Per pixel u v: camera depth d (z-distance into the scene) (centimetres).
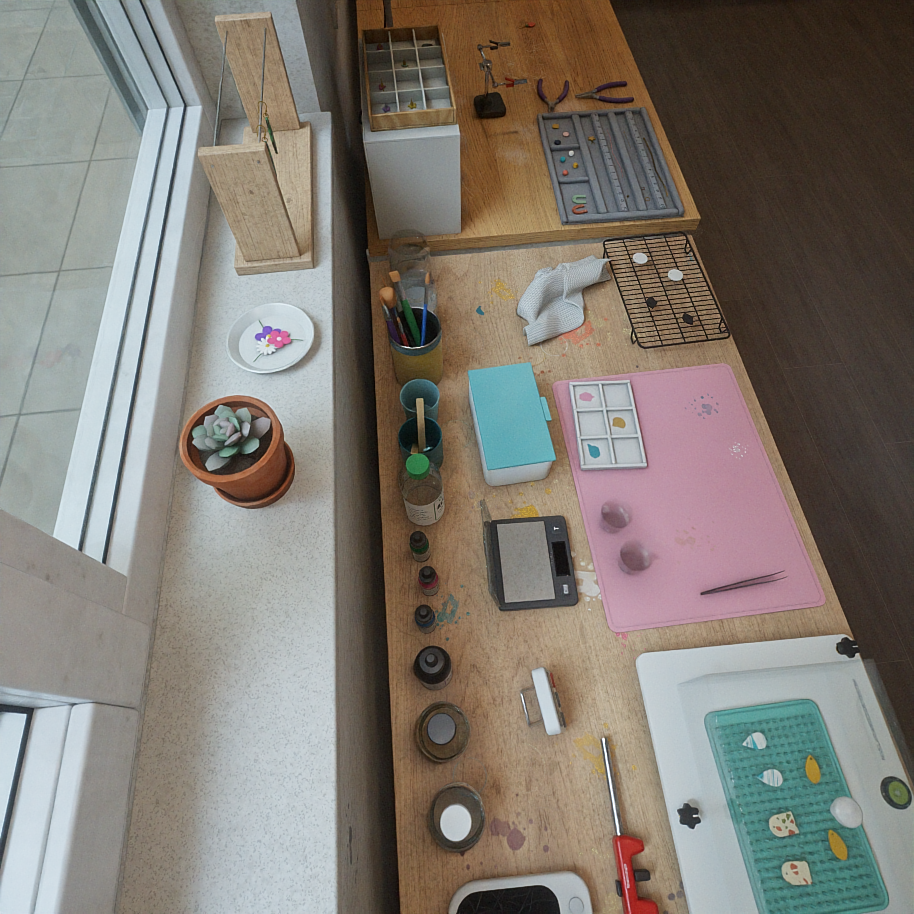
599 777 67.4
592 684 72.0
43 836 34.8
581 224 108.6
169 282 61.6
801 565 78.5
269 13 67.0
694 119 243.7
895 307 196.7
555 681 72.2
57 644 35.1
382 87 95.2
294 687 47.9
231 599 51.3
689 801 64.2
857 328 192.8
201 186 72.2
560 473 85.2
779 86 253.7
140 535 49.5
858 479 167.8
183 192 68.0
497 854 64.1
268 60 70.8
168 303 60.3
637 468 85.3
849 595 152.6
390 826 82.4
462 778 67.5
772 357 187.7
